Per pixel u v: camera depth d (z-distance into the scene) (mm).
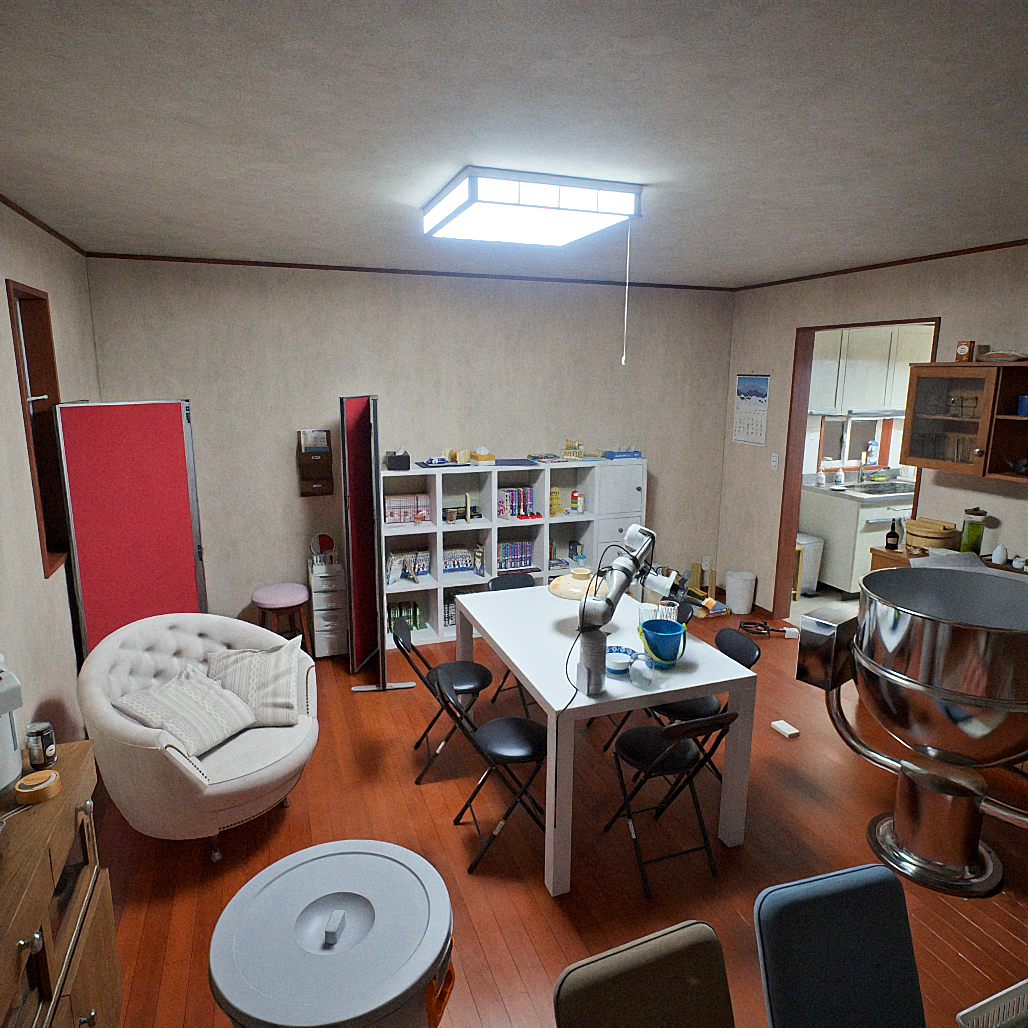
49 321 2943
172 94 1567
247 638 2954
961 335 3518
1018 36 1274
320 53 1359
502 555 4737
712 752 2344
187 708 2481
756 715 3579
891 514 5285
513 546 4753
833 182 2262
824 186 2312
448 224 2472
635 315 4906
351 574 3884
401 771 3062
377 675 4021
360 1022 1325
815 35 1275
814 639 2684
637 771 2990
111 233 3191
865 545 5251
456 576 4575
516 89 1528
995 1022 1850
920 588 2702
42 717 2581
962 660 2117
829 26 1242
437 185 2328
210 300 3956
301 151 1972
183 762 2273
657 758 2272
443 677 2486
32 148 1960
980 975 2042
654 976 1545
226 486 4172
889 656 2293
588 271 4323
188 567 3420
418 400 4480
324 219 2866
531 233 2626
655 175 2193
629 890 2369
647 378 5034
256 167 2132
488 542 4591
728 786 2557
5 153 2007
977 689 2110
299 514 4353
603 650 2286
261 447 4200
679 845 2595
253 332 4065
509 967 2060
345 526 3835
